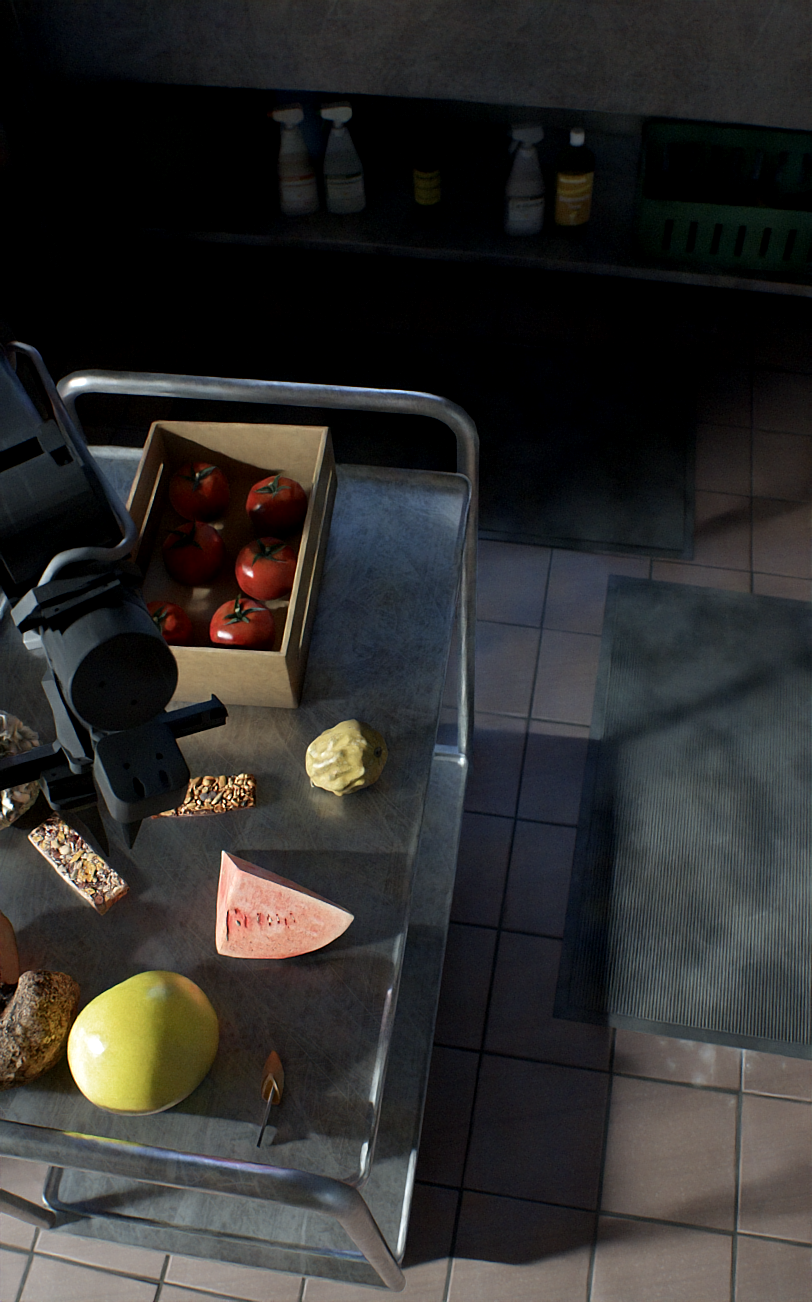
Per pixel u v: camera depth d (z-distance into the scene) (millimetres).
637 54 2100
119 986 852
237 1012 932
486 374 2568
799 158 2573
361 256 2839
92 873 992
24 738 1022
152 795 627
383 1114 1486
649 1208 1589
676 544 2271
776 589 2210
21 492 594
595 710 2061
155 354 2652
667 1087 1686
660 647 2131
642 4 2020
